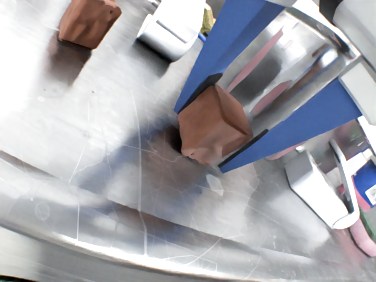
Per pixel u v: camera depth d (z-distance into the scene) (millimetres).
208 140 116
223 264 87
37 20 105
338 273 167
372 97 67
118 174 86
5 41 81
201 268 79
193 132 117
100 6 103
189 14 182
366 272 241
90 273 67
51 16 117
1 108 64
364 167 401
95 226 62
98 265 62
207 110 116
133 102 123
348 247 258
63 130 80
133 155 98
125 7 225
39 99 79
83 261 60
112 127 100
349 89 71
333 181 477
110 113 104
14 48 82
